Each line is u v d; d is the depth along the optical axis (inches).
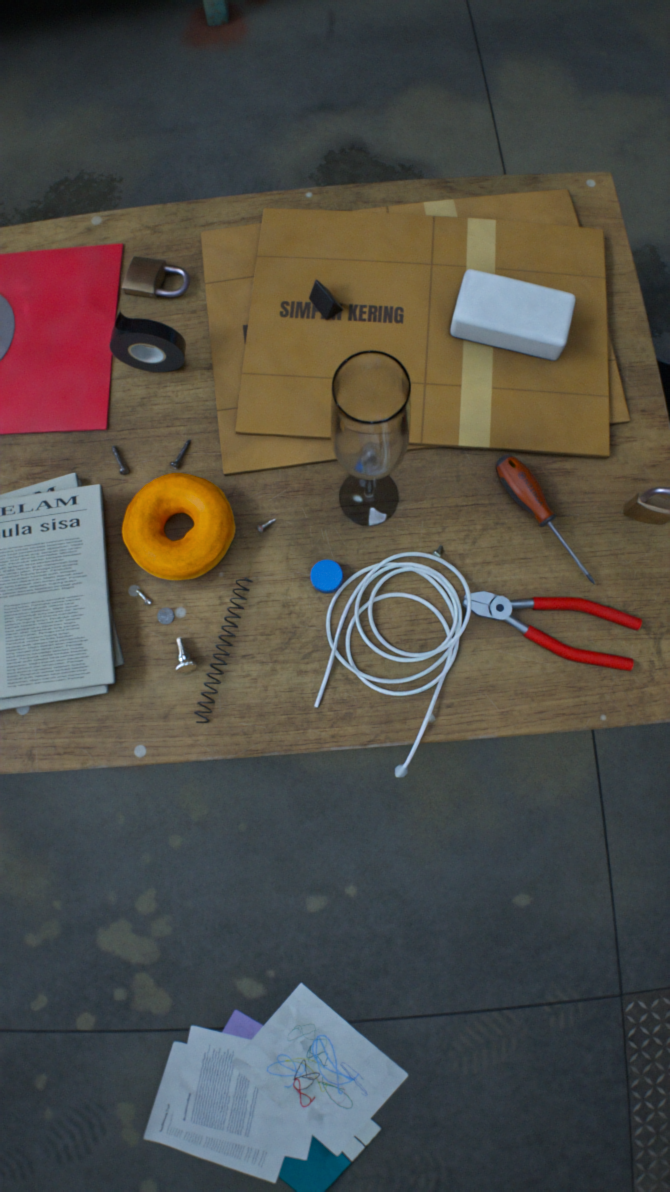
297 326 26.67
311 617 25.05
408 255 27.12
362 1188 48.82
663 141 64.90
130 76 68.29
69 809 54.75
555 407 25.76
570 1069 50.06
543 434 25.57
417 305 26.69
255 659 24.83
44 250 28.13
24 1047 51.37
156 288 27.25
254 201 28.36
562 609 24.56
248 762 55.05
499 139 65.26
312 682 24.62
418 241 27.23
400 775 25.60
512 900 52.57
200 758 24.25
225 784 54.79
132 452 26.42
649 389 26.30
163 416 26.65
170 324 27.38
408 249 27.17
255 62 68.05
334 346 26.47
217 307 27.19
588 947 51.73
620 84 66.42
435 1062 50.50
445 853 53.36
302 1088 50.20
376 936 52.38
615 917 52.15
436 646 24.73
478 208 27.73
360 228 27.42
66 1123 50.20
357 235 27.36
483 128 65.56
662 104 65.84
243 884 53.36
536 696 24.30
